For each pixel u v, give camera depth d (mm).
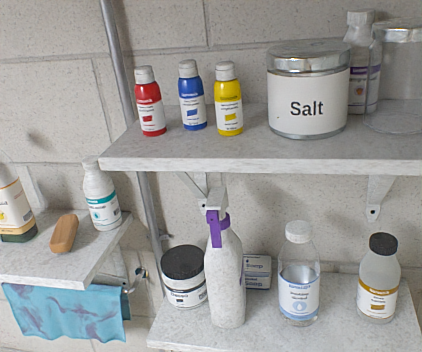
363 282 625
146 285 894
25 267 675
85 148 748
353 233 708
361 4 532
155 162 488
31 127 752
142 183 720
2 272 669
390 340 616
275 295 721
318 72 443
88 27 632
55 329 918
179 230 794
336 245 728
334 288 722
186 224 783
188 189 741
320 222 712
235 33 586
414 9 521
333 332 639
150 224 763
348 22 505
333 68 445
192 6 581
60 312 881
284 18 561
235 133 517
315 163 441
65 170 785
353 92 526
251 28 578
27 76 700
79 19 629
